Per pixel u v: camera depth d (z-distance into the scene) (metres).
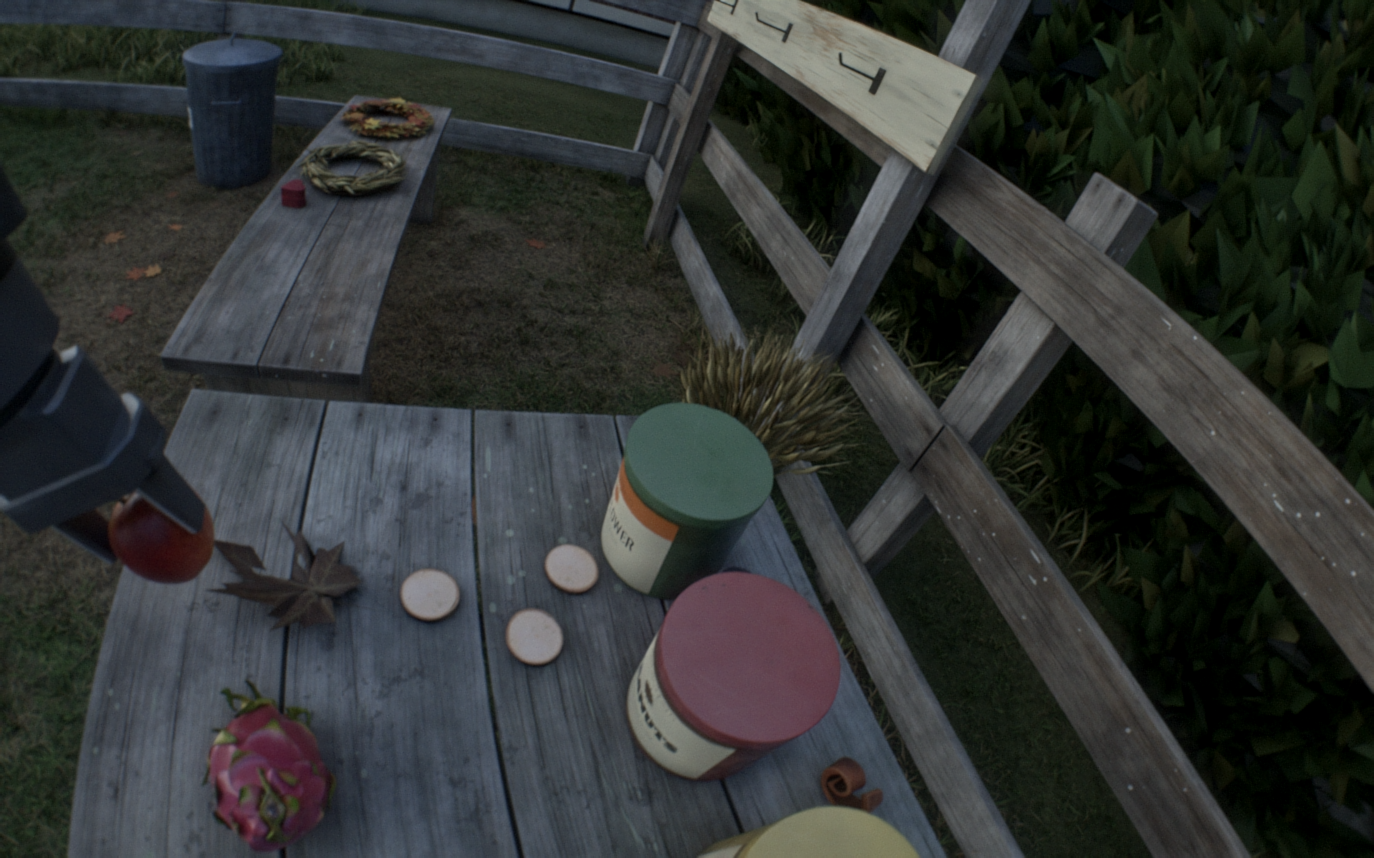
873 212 1.133
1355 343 0.828
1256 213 1.101
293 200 1.014
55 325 0.128
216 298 0.735
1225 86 1.162
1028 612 0.844
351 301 0.909
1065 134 1.556
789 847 0.218
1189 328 0.673
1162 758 0.583
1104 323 0.792
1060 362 2.025
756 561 0.524
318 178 1.102
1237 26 1.202
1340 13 1.001
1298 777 0.788
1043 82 1.604
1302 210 1.008
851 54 1.191
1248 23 1.079
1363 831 0.573
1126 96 1.466
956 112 0.916
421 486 0.428
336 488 0.381
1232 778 0.984
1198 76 1.255
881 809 0.353
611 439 0.575
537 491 0.483
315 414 0.422
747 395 0.947
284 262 0.890
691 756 0.295
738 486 0.420
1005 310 1.827
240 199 1.522
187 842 0.134
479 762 0.279
